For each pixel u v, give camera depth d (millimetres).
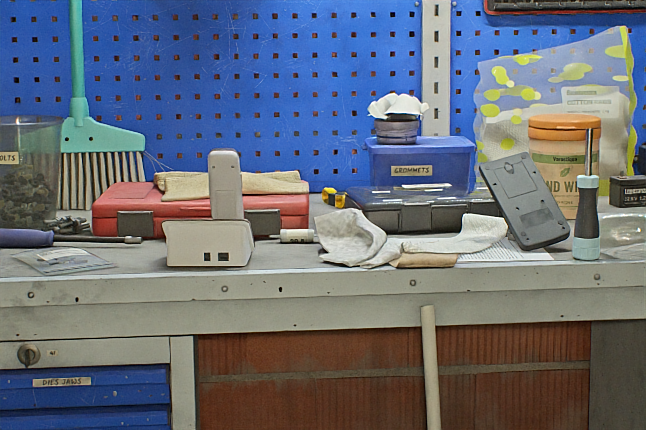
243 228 1889
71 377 1858
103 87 2475
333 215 2007
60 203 2394
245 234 1895
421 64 2524
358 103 2526
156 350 1885
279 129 2521
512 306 1921
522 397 2713
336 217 2008
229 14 2473
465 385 2696
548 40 2539
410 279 1878
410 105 2363
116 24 2457
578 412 2729
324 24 2493
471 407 2706
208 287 1852
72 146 2382
